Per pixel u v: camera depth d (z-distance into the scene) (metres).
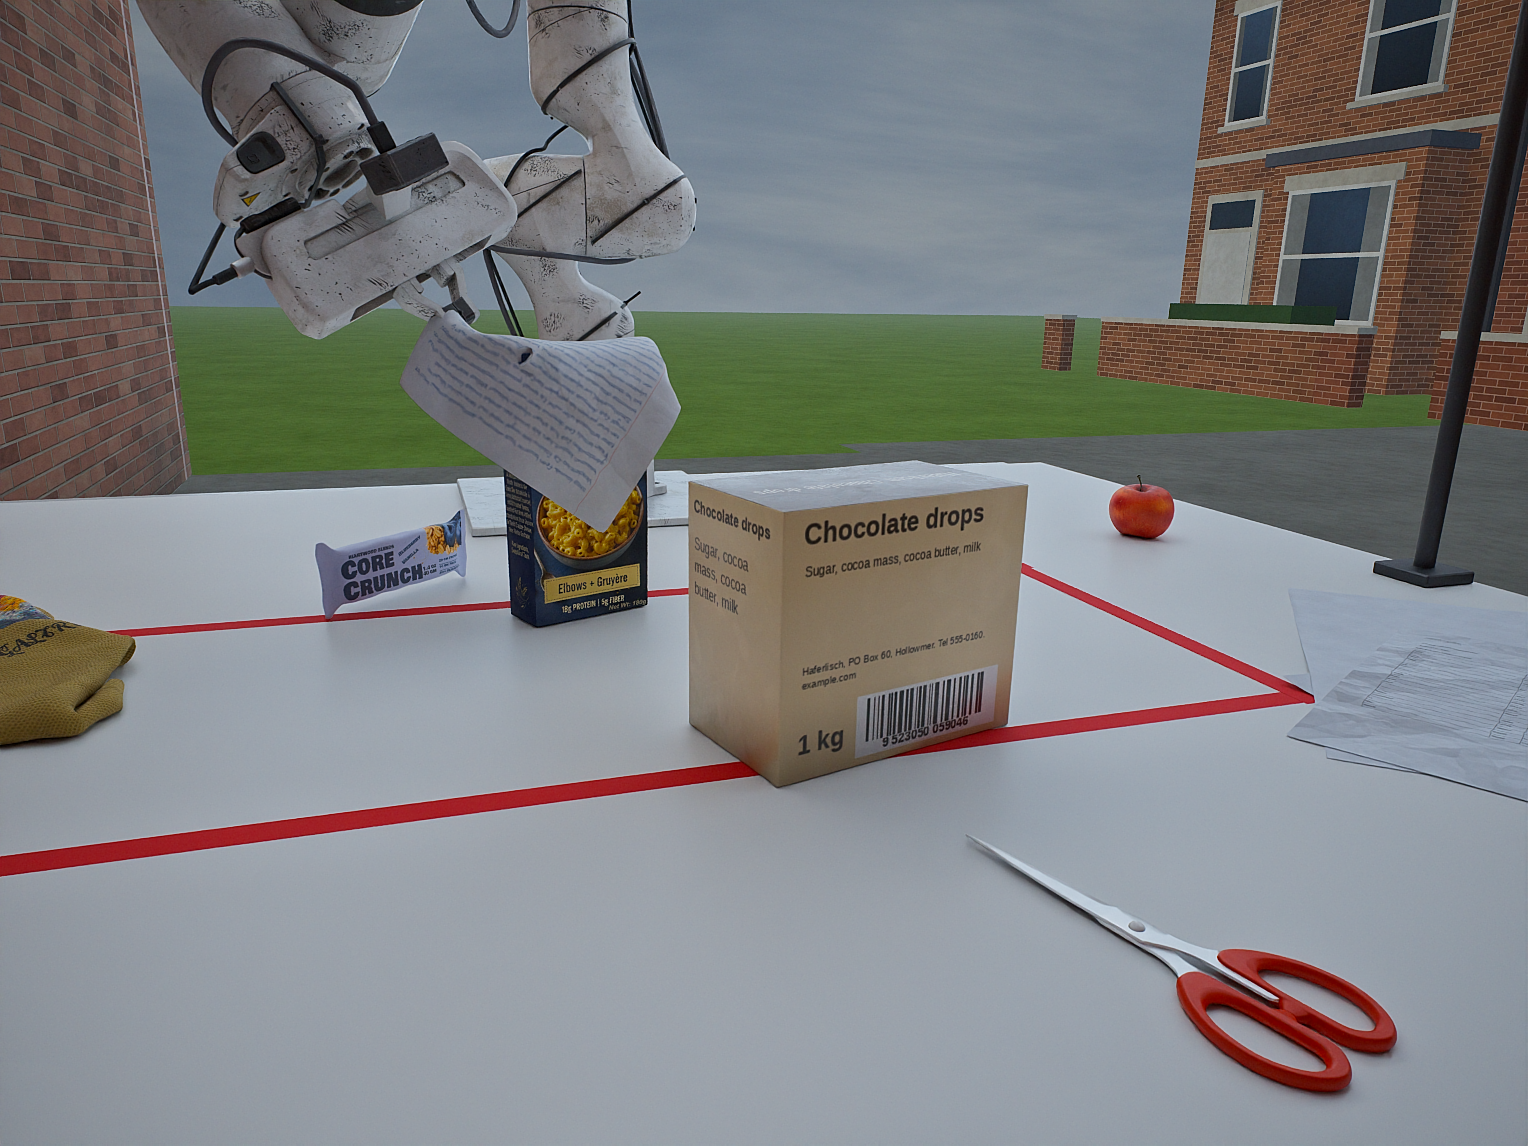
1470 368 0.943
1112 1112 0.339
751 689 0.566
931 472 0.637
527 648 0.766
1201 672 0.741
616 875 0.471
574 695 0.679
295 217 0.734
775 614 0.535
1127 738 0.628
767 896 0.457
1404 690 0.708
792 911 0.446
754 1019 0.380
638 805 0.536
